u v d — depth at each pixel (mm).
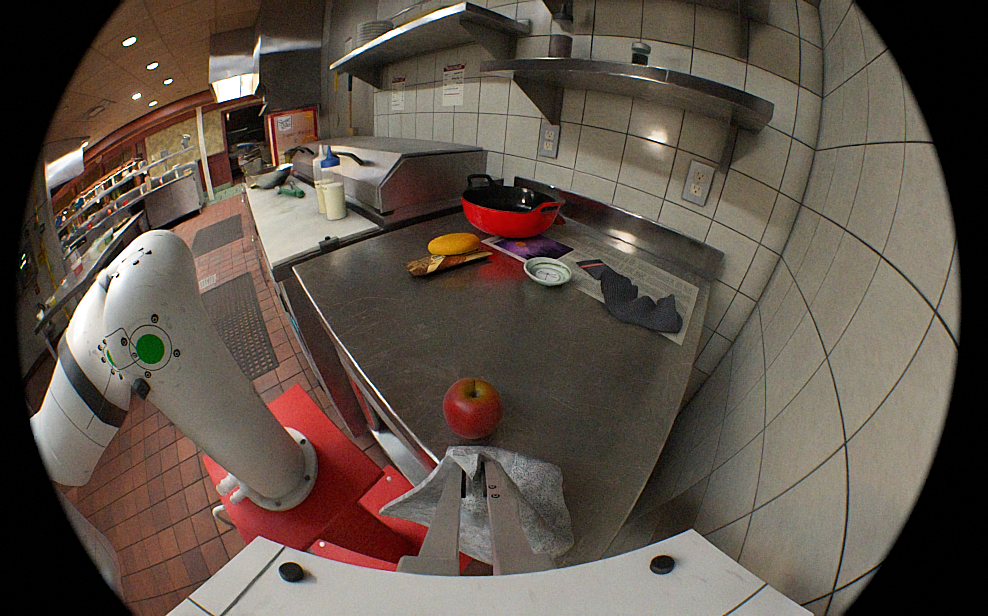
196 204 3543
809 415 178
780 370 312
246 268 2194
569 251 677
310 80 1847
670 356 401
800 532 85
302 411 356
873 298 109
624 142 704
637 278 599
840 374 145
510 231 645
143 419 767
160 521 414
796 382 244
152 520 383
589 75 481
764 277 550
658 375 368
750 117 317
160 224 2998
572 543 176
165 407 115
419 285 511
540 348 404
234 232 2914
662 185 682
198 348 137
